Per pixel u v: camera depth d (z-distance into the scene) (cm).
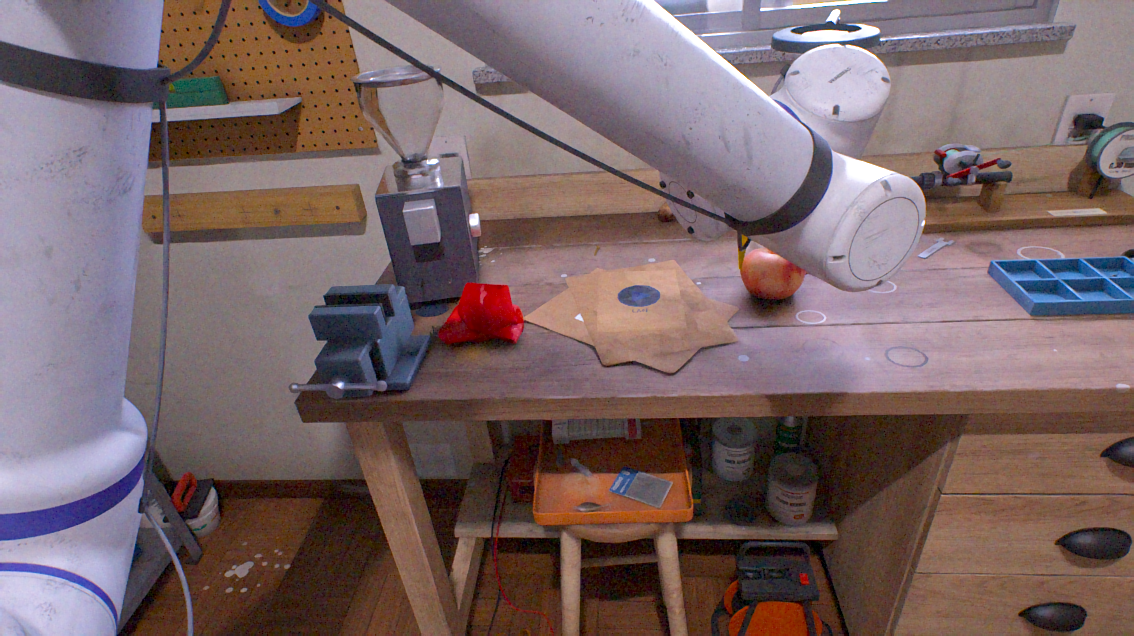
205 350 161.2
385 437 94.1
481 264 115.7
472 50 35.7
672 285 102.1
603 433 111.4
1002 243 105.8
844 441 131.1
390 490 100.5
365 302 82.9
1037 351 80.7
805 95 60.7
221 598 161.9
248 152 128.8
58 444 46.6
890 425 107.1
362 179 132.5
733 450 146.7
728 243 114.5
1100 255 99.8
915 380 77.9
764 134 43.2
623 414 81.8
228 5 33.6
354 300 82.9
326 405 84.8
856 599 126.9
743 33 113.4
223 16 34.3
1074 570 97.2
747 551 160.5
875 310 91.8
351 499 187.1
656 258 111.8
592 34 34.9
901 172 121.3
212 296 151.9
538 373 85.7
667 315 94.5
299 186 134.5
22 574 45.9
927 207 116.0
